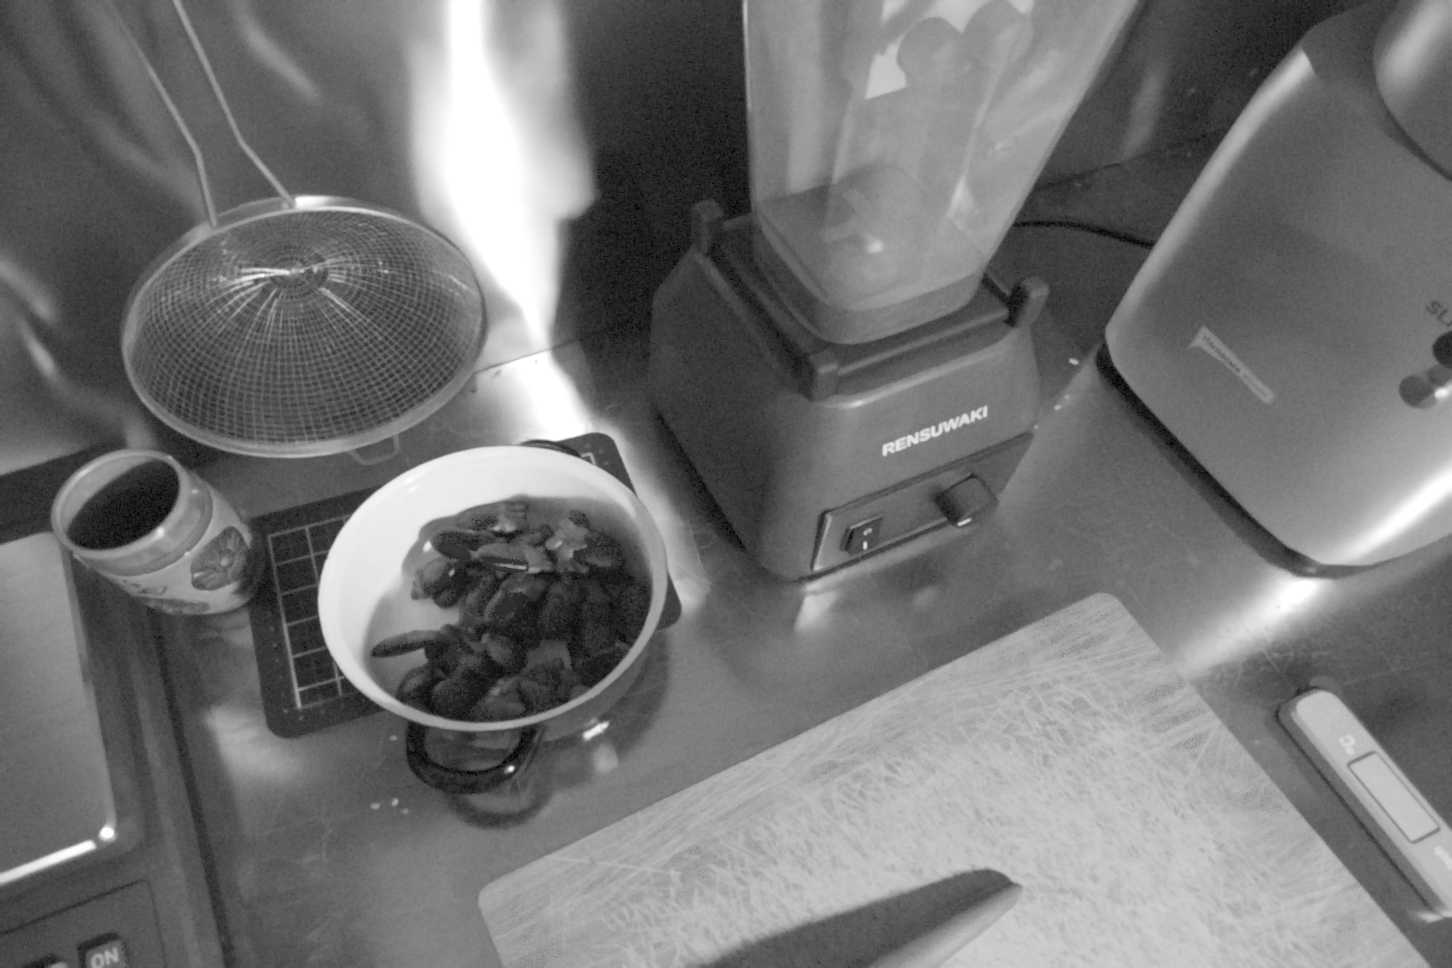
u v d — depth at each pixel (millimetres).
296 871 591
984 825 601
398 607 677
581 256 732
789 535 635
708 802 604
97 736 534
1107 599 684
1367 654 684
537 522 712
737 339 591
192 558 594
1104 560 717
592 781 624
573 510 666
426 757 567
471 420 768
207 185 448
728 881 581
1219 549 724
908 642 679
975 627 686
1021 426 630
